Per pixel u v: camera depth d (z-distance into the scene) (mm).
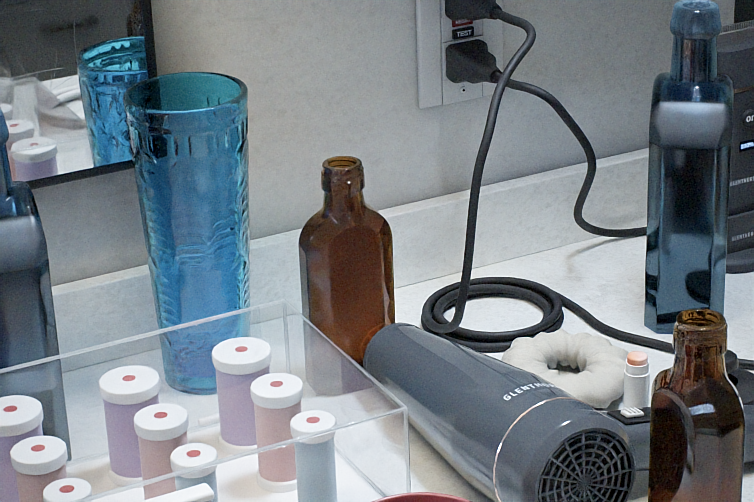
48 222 1238
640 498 1093
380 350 1189
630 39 1410
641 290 1354
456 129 1365
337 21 1286
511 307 1335
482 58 1309
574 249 1425
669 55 1433
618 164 1427
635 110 1437
